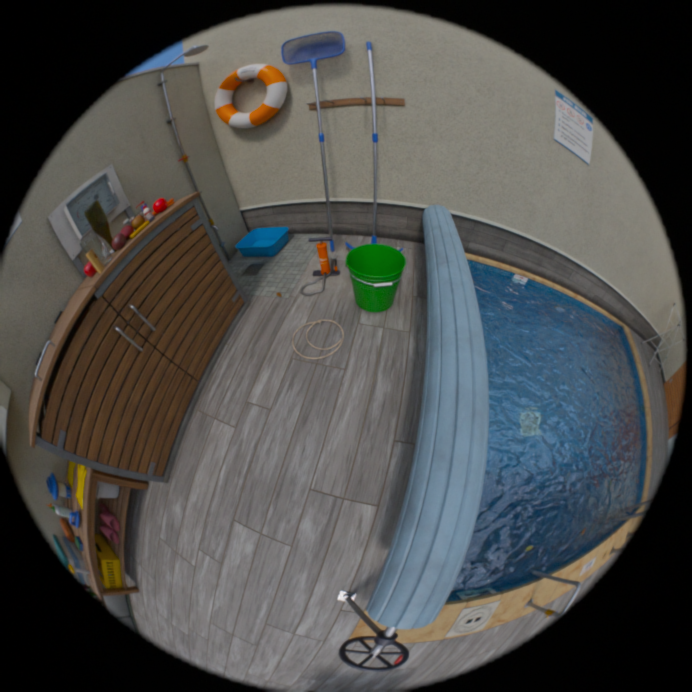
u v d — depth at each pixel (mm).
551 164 514
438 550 322
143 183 673
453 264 833
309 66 452
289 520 711
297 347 1175
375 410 951
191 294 898
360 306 1269
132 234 507
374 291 1081
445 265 848
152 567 429
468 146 779
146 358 691
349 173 1248
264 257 1716
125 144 342
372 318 1233
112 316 494
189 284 865
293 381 1068
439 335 695
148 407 719
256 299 1427
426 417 583
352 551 618
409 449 839
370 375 1047
